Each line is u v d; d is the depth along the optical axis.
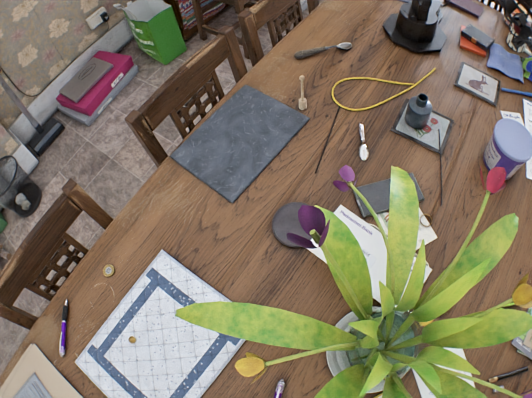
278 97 0.943
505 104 0.857
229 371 0.631
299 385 0.604
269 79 0.981
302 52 0.991
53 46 1.897
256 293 0.704
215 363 0.638
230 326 0.434
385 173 0.798
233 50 0.978
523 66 0.896
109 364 0.649
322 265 0.715
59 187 1.835
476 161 0.783
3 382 0.630
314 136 0.869
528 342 0.546
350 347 0.459
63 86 2.022
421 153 0.811
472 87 0.890
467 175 0.768
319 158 0.838
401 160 0.810
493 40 0.950
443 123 0.840
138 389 0.620
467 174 0.769
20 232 1.724
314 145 0.856
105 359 0.655
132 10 2.082
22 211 1.787
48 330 0.698
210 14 2.238
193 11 2.119
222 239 0.769
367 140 0.847
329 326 0.455
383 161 0.814
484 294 0.630
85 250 0.843
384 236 0.467
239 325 0.433
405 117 0.847
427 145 0.814
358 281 0.446
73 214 0.768
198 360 0.643
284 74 0.984
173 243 0.777
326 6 1.136
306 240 0.353
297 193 0.801
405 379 0.578
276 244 0.749
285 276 0.714
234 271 0.731
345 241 0.422
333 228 0.419
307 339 0.438
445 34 1.019
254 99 0.942
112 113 2.050
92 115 2.011
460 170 0.777
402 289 0.483
